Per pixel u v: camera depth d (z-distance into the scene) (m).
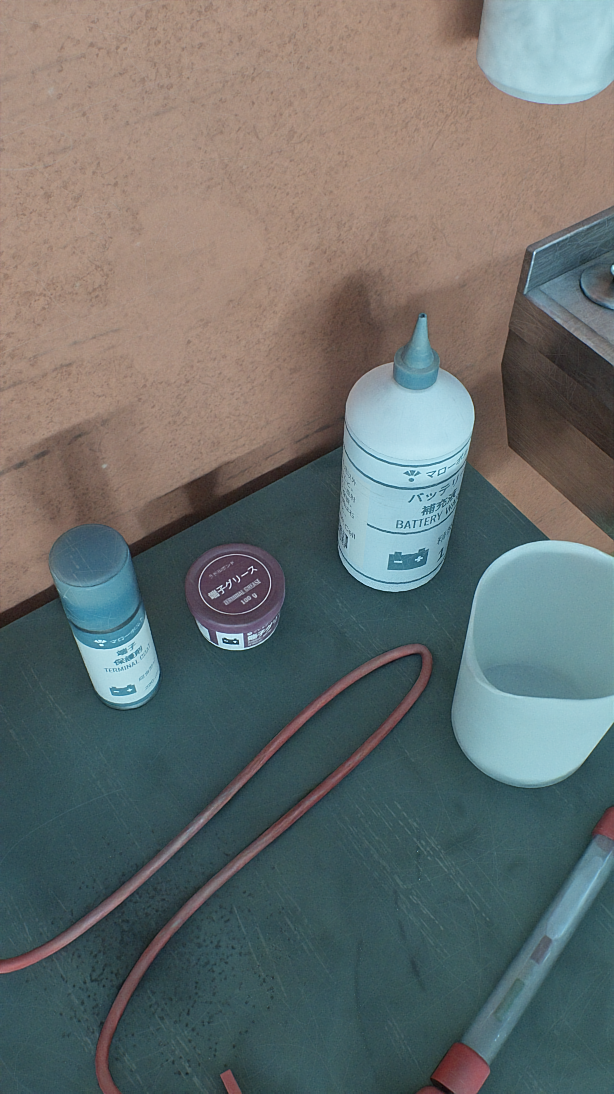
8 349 0.569
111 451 0.688
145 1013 0.564
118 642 0.612
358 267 0.713
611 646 0.630
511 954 0.587
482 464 1.082
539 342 0.878
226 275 0.637
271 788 0.652
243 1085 0.541
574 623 0.652
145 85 0.503
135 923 0.596
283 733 0.669
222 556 0.716
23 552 0.706
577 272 0.884
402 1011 0.566
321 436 0.842
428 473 0.630
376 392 0.622
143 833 0.632
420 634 0.728
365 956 0.586
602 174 0.824
